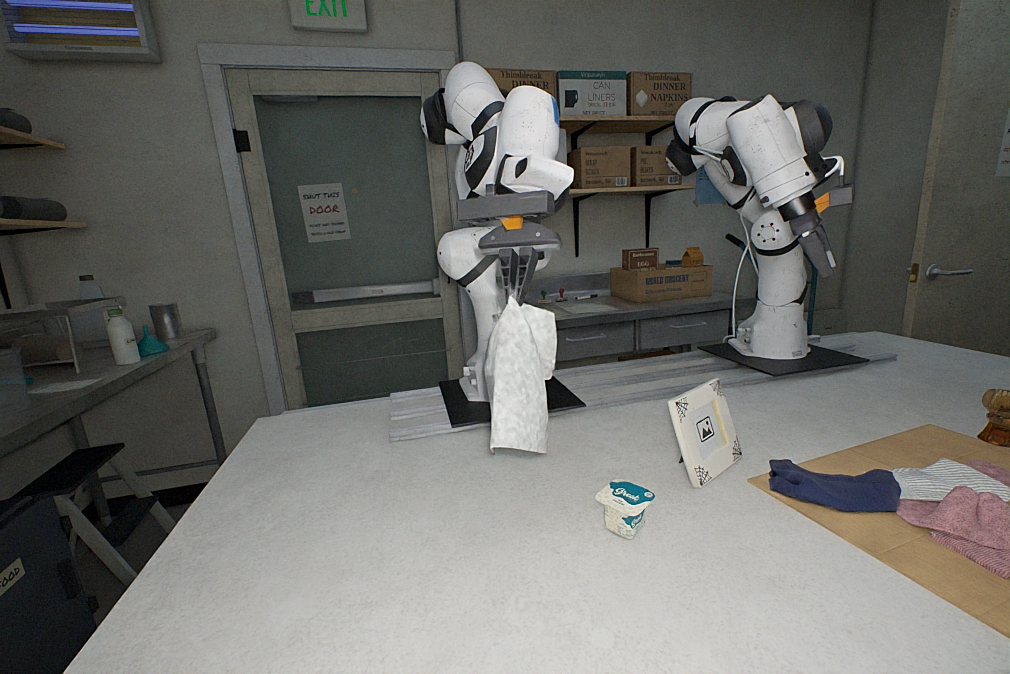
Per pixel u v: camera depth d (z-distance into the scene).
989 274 1.924
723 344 1.364
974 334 1.981
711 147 1.028
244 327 2.218
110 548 1.641
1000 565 0.492
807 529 0.585
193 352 2.091
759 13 2.542
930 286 1.867
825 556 0.537
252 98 2.021
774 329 1.192
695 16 2.453
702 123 1.004
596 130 2.371
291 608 0.510
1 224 1.541
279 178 2.213
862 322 3.004
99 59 1.840
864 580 0.499
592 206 2.536
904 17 2.565
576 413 0.993
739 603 0.479
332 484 0.765
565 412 0.991
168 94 1.946
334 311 2.306
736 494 0.668
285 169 2.211
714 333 2.102
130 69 1.896
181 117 1.975
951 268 1.871
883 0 2.659
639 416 0.957
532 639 0.452
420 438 0.918
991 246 1.892
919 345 1.321
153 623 0.501
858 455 0.745
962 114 1.717
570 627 0.463
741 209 1.210
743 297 2.113
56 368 1.575
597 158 2.219
